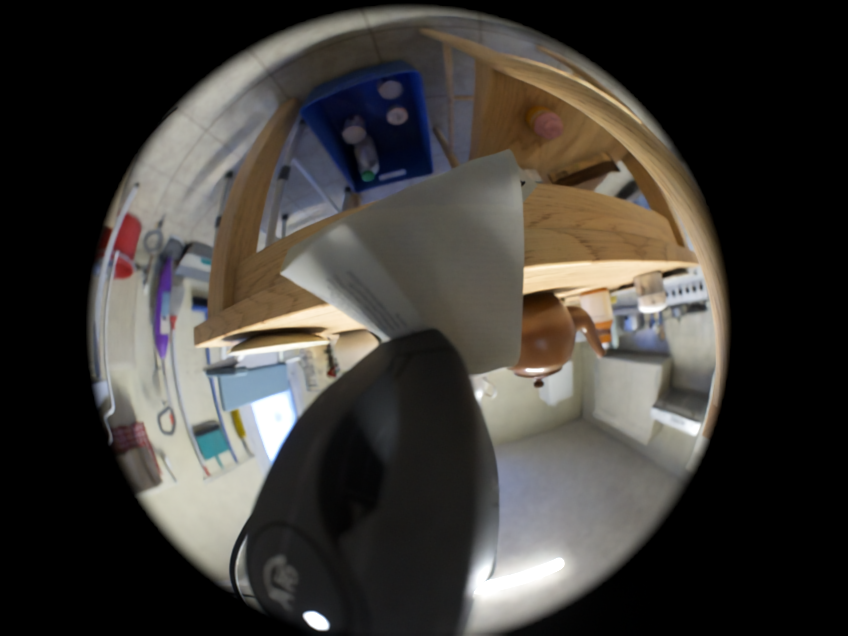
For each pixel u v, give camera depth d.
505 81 0.084
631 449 0.818
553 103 0.092
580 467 1.139
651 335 0.806
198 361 0.810
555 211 0.133
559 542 0.455
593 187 0.269
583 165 0.196
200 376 0.802
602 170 0.165
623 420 0.943
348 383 0.064
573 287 0.205
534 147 0.210
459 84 0.258
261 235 0.884
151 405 0.321
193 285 0.803
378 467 0.055
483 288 0.100
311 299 0.122
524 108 0.126
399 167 0.558
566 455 1.444
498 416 2.253
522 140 0.200
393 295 0.071
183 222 0.417
